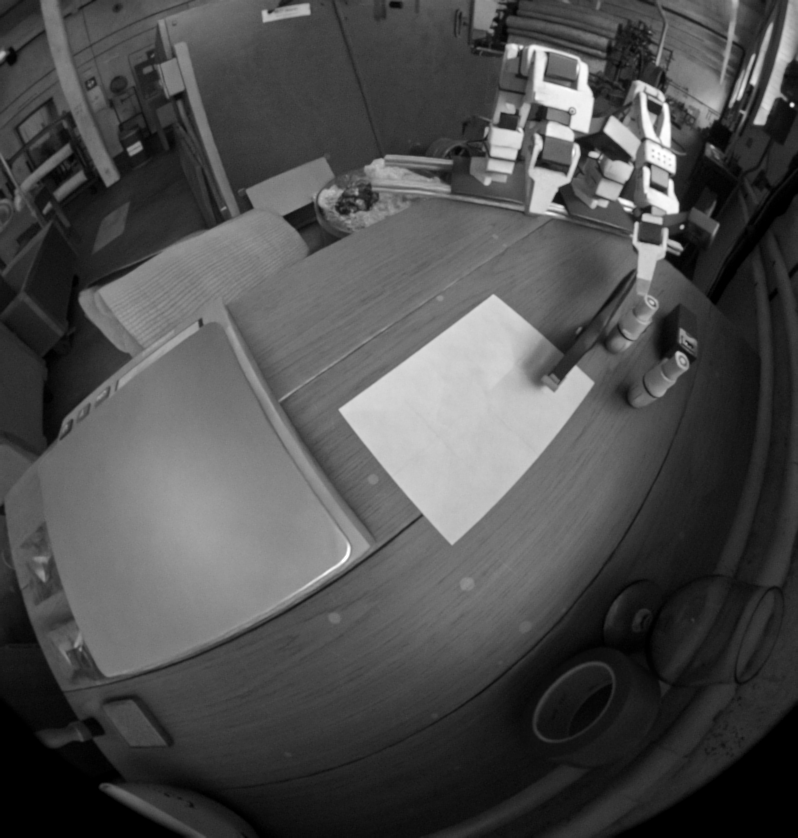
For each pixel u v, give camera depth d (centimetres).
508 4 250.7
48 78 146.3
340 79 105.4
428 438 28.0
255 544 15.4
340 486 25.5
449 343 33.9
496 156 43.3
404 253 42.1
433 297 37.8
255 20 64.0
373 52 102.7
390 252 42.3
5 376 57.9
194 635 10.8
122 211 211.4
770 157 63.1
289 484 17.8
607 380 30.9
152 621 10.6
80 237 191.6
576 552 21.0
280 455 18.9
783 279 33.9
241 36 66.2
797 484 11.8
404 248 42.7
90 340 124.6
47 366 112.7
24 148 138.7
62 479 15.0
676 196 232.8
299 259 93.8
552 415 28.9
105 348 121.5
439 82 136.0
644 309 26.5
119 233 186.8
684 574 16.9
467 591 20.0
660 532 20.5
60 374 110.3
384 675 15.4
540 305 37.1
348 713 12.7
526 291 38.4
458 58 128.7
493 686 14.2
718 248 121.6
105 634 8.2
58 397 102.1
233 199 103.4
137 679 9.6
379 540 22.8
